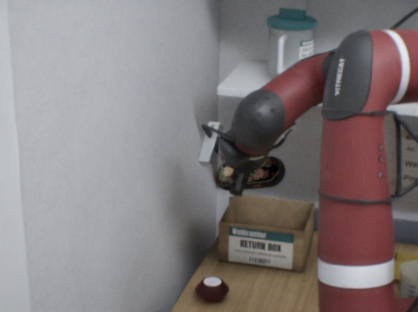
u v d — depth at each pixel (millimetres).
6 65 849
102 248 1496
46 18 1182
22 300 947
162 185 1781
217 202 2242
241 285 1907
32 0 1136
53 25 1206
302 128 2096
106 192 1482
